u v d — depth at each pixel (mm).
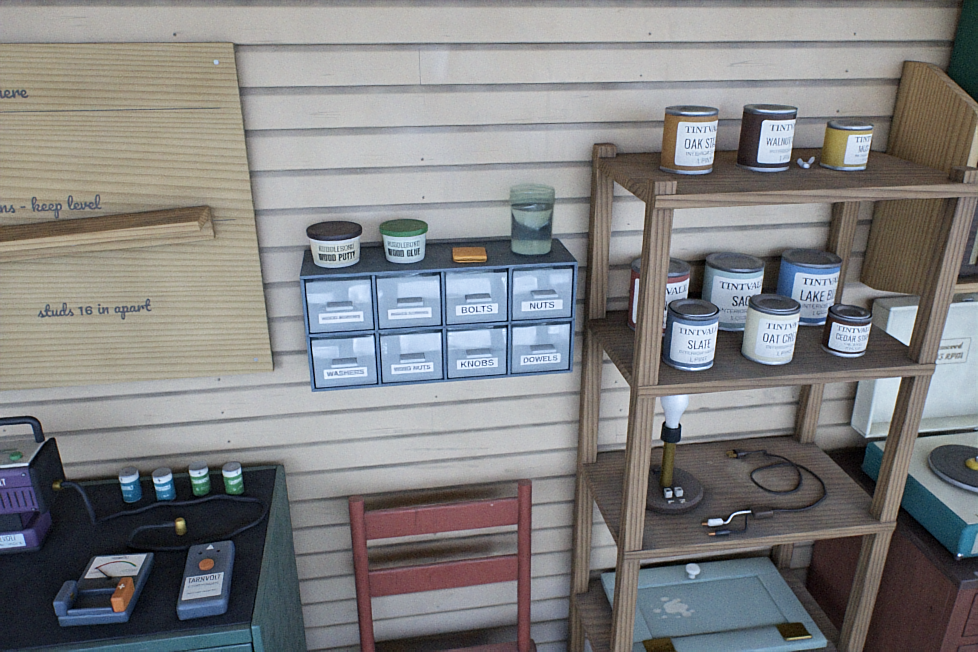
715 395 1704
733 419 1738
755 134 1280
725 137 1475
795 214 1561
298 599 1642
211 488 1471
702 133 1246
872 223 1590
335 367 1329
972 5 1410
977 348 1732
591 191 1454
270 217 1390
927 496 1525
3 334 1367
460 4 1305
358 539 1525
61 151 1267
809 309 1486
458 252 1361
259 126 1320
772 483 1596
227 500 1436
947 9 1452
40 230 1252
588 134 1429
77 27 1219
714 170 1301
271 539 1334
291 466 1591
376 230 1428
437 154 1392
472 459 1666
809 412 1711
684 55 1401
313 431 1570
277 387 1523
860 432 1724
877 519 1485
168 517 1389
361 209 1413
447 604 1806
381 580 1579
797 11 1405
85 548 1310
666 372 1311
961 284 1431
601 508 1528
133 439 1512
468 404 1611
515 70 1358
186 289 1391
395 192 1407
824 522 1478
